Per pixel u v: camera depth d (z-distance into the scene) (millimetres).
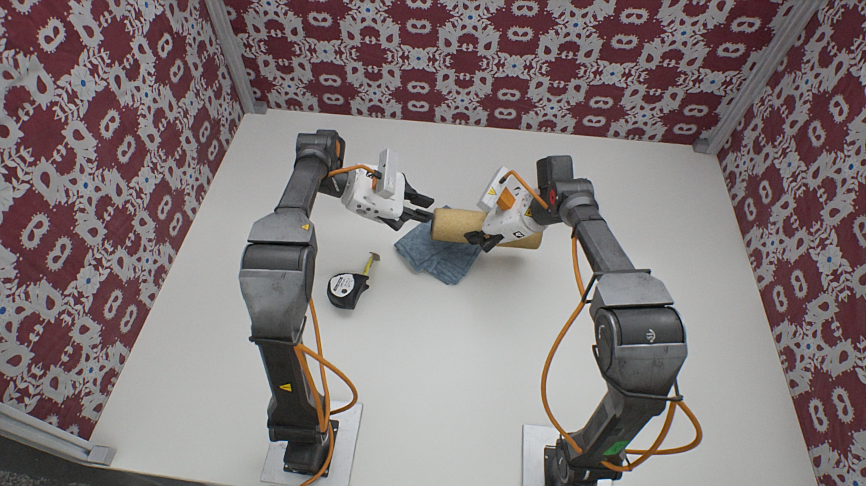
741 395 933
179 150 1081
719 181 1243
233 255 1113
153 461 864
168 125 1031
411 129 1349
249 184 1234
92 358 874
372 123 1363
